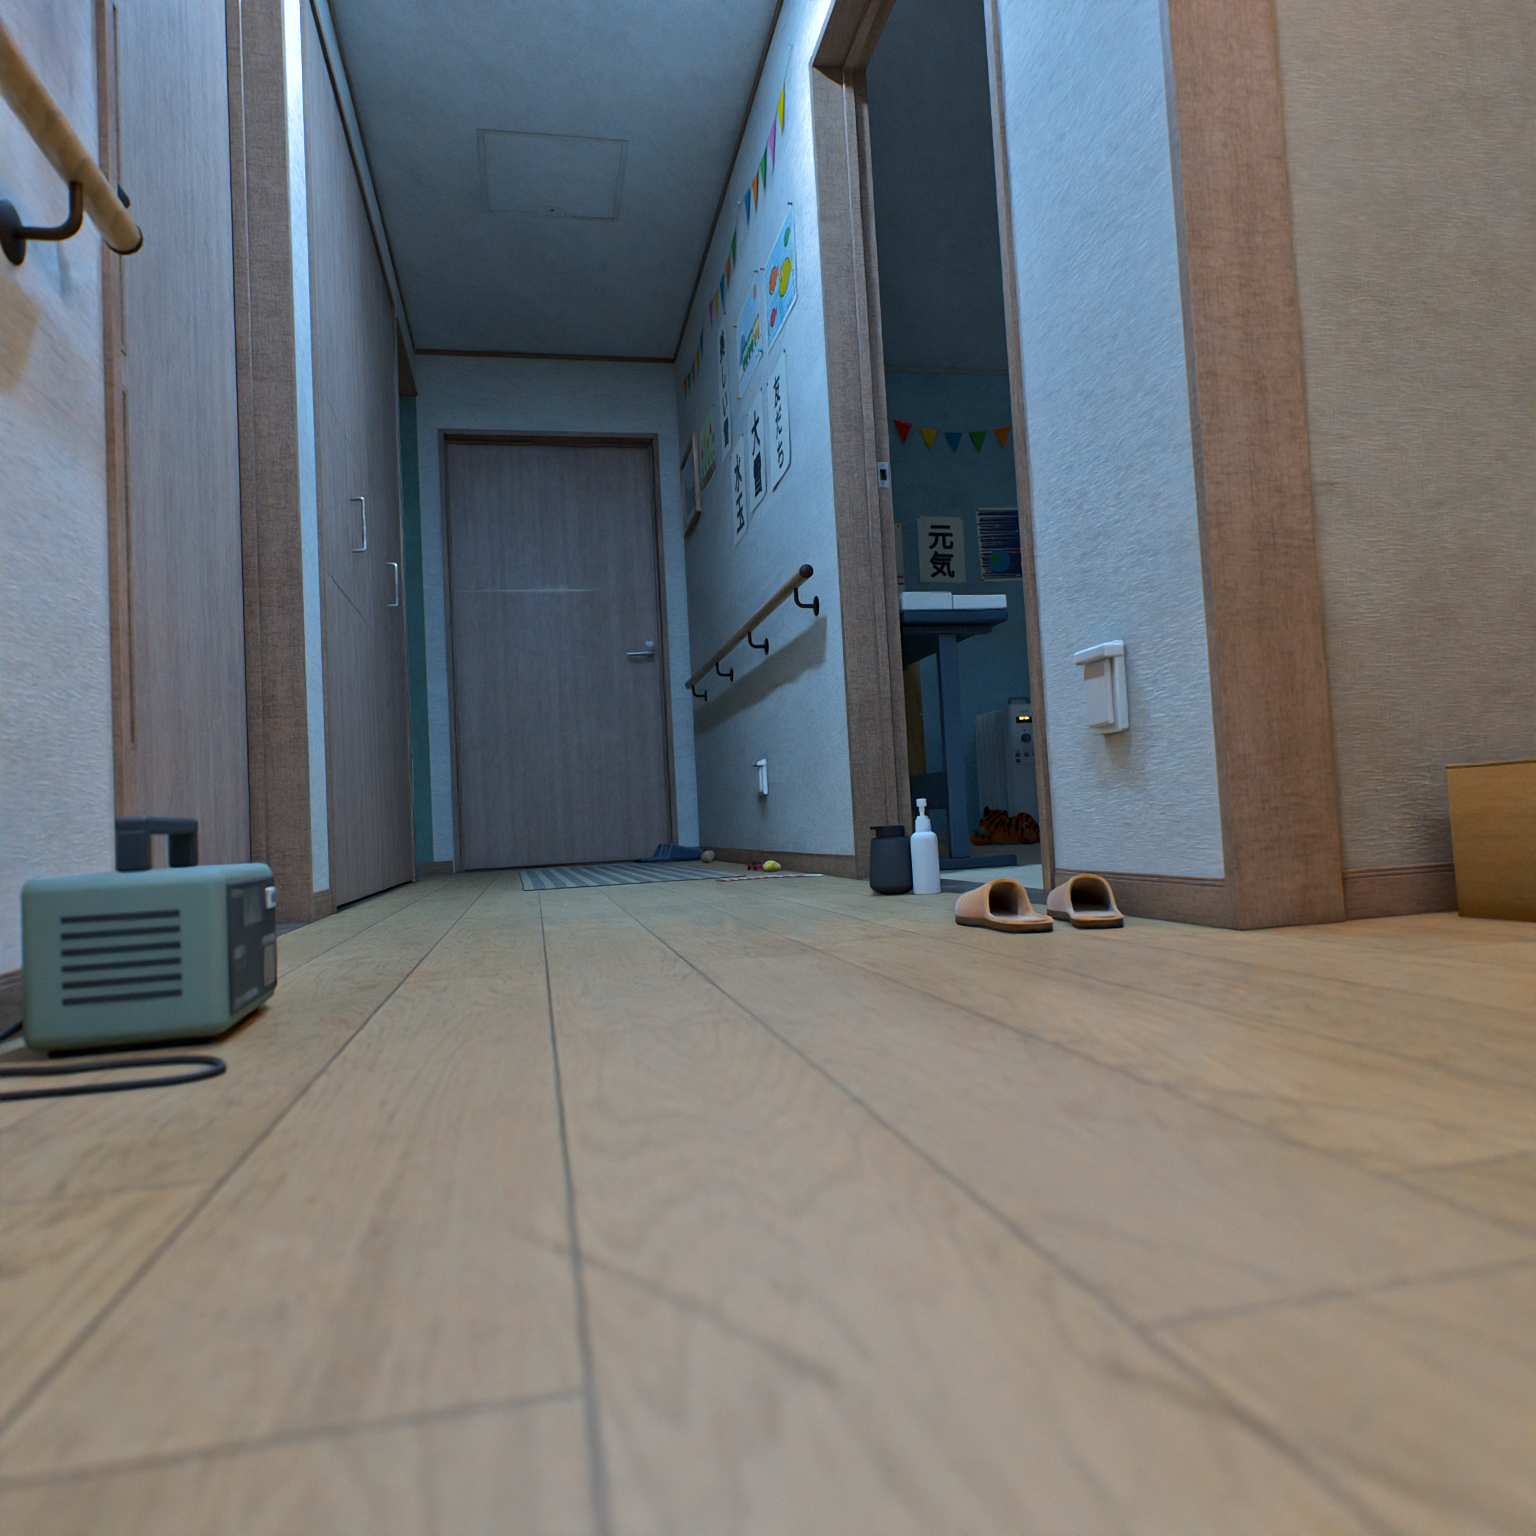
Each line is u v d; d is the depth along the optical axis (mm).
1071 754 1570
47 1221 445
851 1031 750
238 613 2090
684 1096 594
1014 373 1674
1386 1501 224
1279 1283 327
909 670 3687
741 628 3545
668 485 5203
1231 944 1090
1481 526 1324
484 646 5070
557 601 5153
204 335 1940
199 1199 462
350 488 2914
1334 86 1318
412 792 4027
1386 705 1280
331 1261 385
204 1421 281
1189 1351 290
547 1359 304
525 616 5118
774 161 3144
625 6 2989
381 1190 461
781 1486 240
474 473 5109
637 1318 327
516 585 5118
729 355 3917
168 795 1641
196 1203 457
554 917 1937
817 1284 344
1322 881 1224
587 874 3768
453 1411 279
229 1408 287
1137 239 1350
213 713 1895
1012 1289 333
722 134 3565
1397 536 1298
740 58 3216
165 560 1675
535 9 2982
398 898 2908
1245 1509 224
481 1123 561
